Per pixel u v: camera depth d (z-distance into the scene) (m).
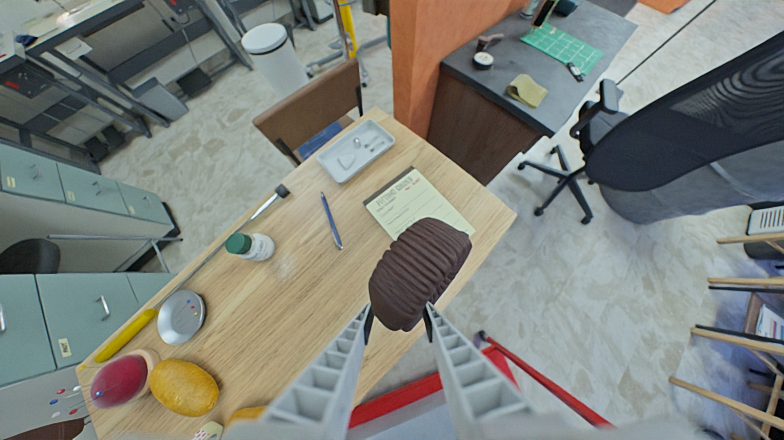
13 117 1.142
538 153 1.437
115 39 1.277
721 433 0.853
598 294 1.109
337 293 0.337
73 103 1.270
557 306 1.095
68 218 0.764
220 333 0.315
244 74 1.797
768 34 2.092
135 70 1.411
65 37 0.917
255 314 0.326
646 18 2.136
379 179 0.405
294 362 0.302
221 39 1.692
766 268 1.125
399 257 0.099
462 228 0.361
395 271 0.097
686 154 0.675
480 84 0.566
